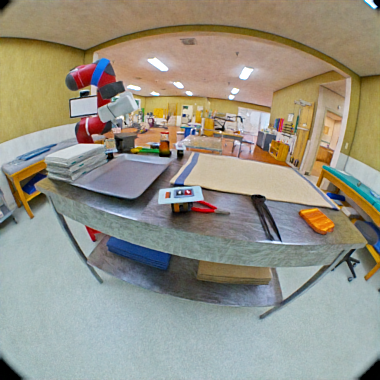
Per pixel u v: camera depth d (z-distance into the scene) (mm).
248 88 6246
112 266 694
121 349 421
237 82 5544
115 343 446
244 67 3569
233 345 501
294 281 872
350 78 1087
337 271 832
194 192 346
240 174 601
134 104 503
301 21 683
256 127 12072
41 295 508
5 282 368
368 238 583
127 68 4113
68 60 1473
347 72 1051
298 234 290
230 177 562
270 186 517
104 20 978
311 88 2714
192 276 710
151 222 312
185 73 5080
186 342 530
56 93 1575
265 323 607
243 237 288
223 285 661
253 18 994
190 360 422
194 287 649
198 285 660
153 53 3027
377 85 637
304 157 3366
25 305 354
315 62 1761
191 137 2190
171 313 704
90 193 389
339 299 568
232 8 887
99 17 871
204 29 1407
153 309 714
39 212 1281
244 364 370
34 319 314
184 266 767
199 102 12110
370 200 833
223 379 295
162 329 596
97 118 824
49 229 1106
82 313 549
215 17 1145
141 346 470
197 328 619
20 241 809
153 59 3363
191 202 354
